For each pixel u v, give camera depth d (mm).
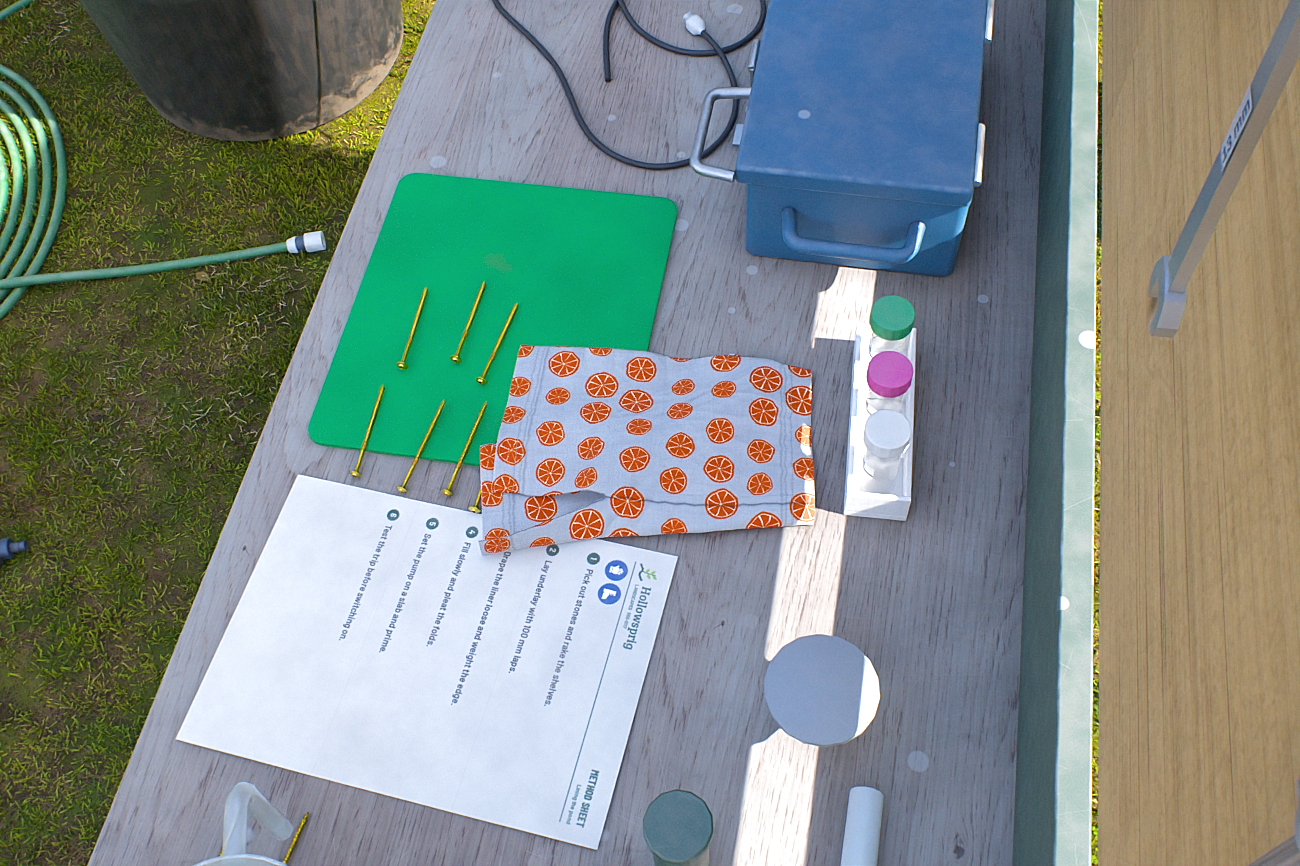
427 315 1028
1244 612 452
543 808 817
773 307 1019
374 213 1095
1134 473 639
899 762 822
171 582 1905
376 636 887
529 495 934
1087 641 732
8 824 1726
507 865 801
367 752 844
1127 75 796
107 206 2314
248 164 2350
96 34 2563
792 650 803
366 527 932
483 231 1072
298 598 905
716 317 1017
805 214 991
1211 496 508
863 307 1014
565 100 1154
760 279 1034
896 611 877
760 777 822
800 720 779
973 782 813
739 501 916
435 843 811
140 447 2035
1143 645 580
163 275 2212
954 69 997
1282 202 470
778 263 1042
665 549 911
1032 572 850
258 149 2369
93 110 2448
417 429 971
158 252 2249
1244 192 518
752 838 802
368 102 2416
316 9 2162
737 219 1069
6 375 2125
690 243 1058
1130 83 781
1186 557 531
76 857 1697
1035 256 1031
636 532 909
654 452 926
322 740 850
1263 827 407
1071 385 824
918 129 965
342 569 915
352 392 993
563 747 837
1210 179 395
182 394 2085
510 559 913
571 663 868
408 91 1171
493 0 1224
